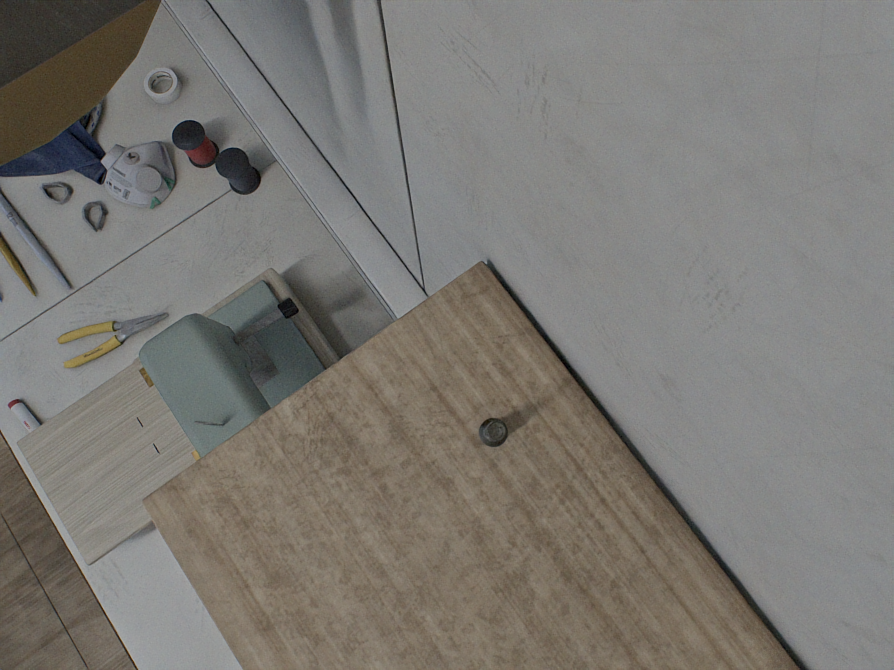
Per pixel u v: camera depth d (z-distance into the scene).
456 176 0.304
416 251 0.566
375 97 0.345
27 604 1.556
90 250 0.939
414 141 0.331
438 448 0.325
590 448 0.324
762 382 0.171
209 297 0.922
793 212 0.120
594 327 0.265
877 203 0.102
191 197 0.954
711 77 0.117
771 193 0.122
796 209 0.119
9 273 0.932
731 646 0.305
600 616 0.308
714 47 0.111
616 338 0.250
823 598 0.231
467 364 0.334
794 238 0.124
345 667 0.305
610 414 0.331
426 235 0.472
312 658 0.306
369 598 0.311
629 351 0.246
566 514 0.318
